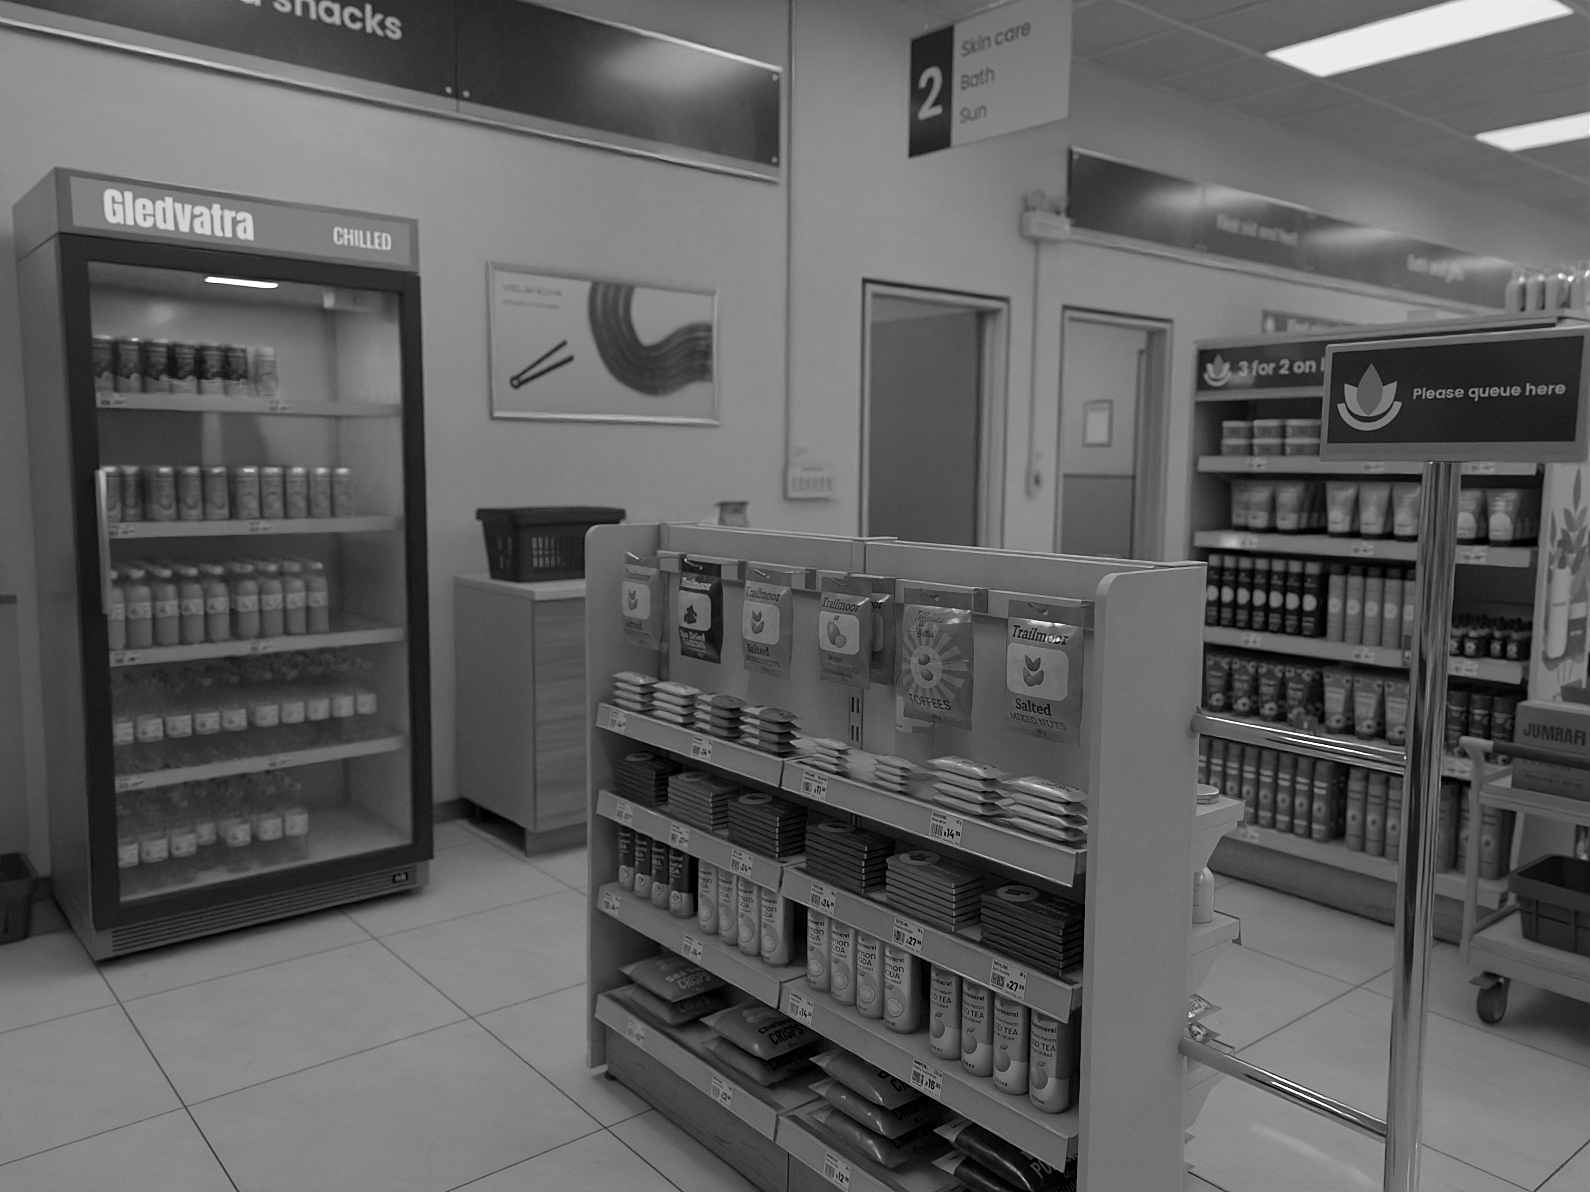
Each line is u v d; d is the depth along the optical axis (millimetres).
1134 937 1592
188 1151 2306
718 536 2392
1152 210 6649
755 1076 2152
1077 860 1564
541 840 3989
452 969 3104
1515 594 3448
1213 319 7147
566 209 4443
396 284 3380
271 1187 2193
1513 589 3451
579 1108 2452
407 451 3443
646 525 2531
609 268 4576
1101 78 6305
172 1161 2274
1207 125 6934
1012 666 1653
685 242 4780
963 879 1767
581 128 4434
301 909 3398
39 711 3532
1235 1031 2815
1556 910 2834
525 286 4360
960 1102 1739
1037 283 6107
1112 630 1505
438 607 4261
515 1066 2617
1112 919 1557
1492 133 7554
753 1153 2178
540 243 4389
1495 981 2846
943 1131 1812
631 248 4629
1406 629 3407
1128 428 8912
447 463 4237
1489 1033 2834
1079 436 9251
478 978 3051
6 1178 2228
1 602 3450
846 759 1952
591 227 4514
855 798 1876
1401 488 3422
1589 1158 2341
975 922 1791
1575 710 2786
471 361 4261
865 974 1918
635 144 4580
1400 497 3418
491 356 4293
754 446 5082
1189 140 6838
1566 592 3220
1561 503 3144
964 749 1917
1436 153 8056
